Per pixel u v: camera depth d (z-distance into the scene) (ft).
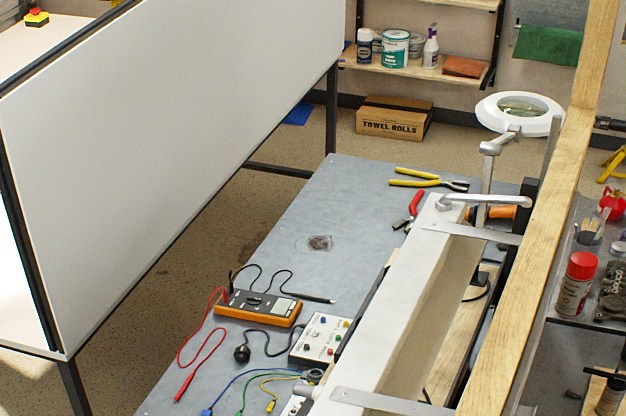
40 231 6.149
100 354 10.835
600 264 7.926
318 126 15.136
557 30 13.102
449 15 13.816
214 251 12.454
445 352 5.820
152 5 6.650
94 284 7.081
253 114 9.176
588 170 14.120
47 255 6.317
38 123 5.759
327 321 7.184
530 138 14.881
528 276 4.406
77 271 6.777
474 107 14.859
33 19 11.856
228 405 6.607
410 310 4.387
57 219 6.313
